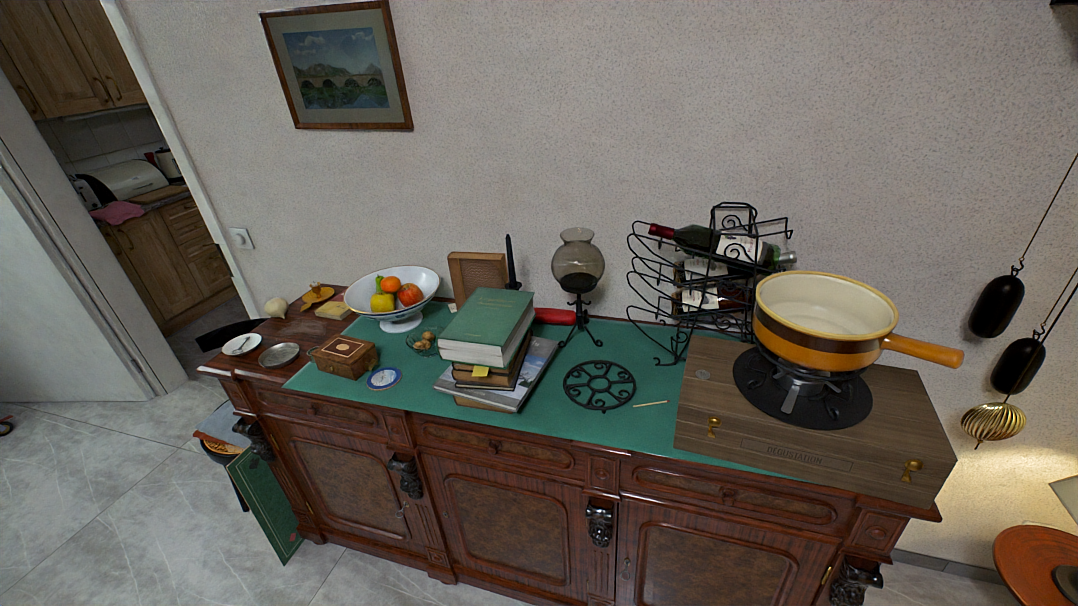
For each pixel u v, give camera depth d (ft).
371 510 5.292
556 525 4.343
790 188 3.756
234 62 4.669
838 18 3.123
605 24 3.542
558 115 3.998
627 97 3.763
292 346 4.636
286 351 4.627
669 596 4.402
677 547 3.973
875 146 3.437
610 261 4.582
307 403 4.513
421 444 4.284
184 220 10.487
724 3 3.262
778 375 2.961
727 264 3.659
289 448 5.068
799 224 3.879
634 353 4.291
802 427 2.829
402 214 5.031
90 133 10.182
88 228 7.461
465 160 4.478
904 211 3.601
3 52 8.026
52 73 8.661
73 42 8.899
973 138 3.243
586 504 4.011
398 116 4.397
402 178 4.794
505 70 3.935
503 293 3.968
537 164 4.284
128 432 8.090
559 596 4.982
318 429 4.607
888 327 2.526
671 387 3.874
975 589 5.196
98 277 7.657
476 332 3.479
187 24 4.602
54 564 6.077
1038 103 3.048
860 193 3.627
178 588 5.716
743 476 3.162
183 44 4.735
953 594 5.166
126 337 8.174
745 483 3.326
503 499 4.379
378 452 4.570
